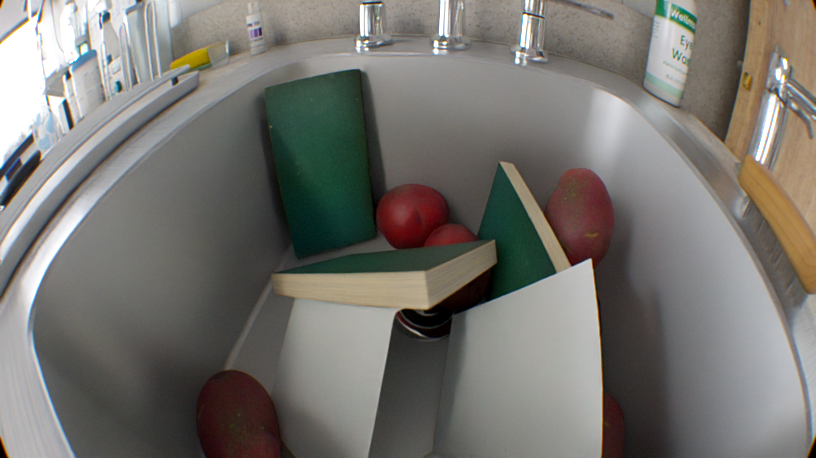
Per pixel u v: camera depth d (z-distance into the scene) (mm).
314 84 285
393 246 341
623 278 223
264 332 277
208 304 224
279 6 409
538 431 143
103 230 115
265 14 419
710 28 247
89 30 429
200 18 428
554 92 275
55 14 373
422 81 303
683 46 222
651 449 124
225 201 246
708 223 117
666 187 169
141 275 150
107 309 116
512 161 325
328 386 173
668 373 133
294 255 358
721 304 96
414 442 208
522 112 295
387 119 332
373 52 298
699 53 284
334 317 194
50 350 52
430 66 293
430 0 375
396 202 318
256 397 177
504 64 276
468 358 222
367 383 150
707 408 85
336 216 348
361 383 153
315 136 306
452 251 205
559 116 286
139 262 148
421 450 203
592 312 149
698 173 131
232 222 258
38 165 135
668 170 167
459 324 251
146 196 154
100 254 112
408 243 325
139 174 146
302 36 436
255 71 282
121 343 124
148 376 145
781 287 51
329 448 151
